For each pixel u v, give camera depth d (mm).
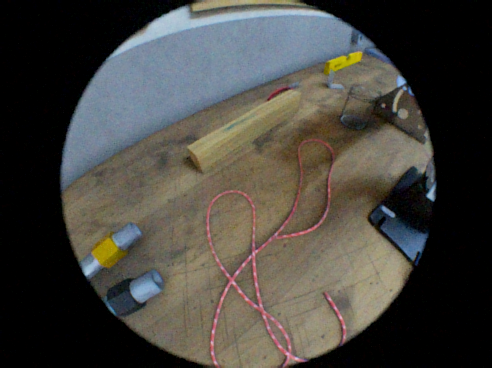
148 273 209
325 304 203
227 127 352
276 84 599
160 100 417
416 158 349
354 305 197
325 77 633
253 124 371
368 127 424
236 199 311
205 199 314
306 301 208
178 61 384
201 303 213
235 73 512
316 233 264
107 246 225
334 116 458
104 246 223
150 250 260
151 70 357
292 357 162
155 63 352
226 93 539
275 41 522
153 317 201
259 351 175
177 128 461
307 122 444
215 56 435
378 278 214
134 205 314
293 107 446
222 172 353
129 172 370
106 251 223
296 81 611
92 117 327
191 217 293
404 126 405
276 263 241
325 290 214
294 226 273
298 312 201
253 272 232
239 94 562
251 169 353
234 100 538
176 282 230
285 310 203
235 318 201
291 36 547
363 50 946
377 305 191
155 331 189
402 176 320
